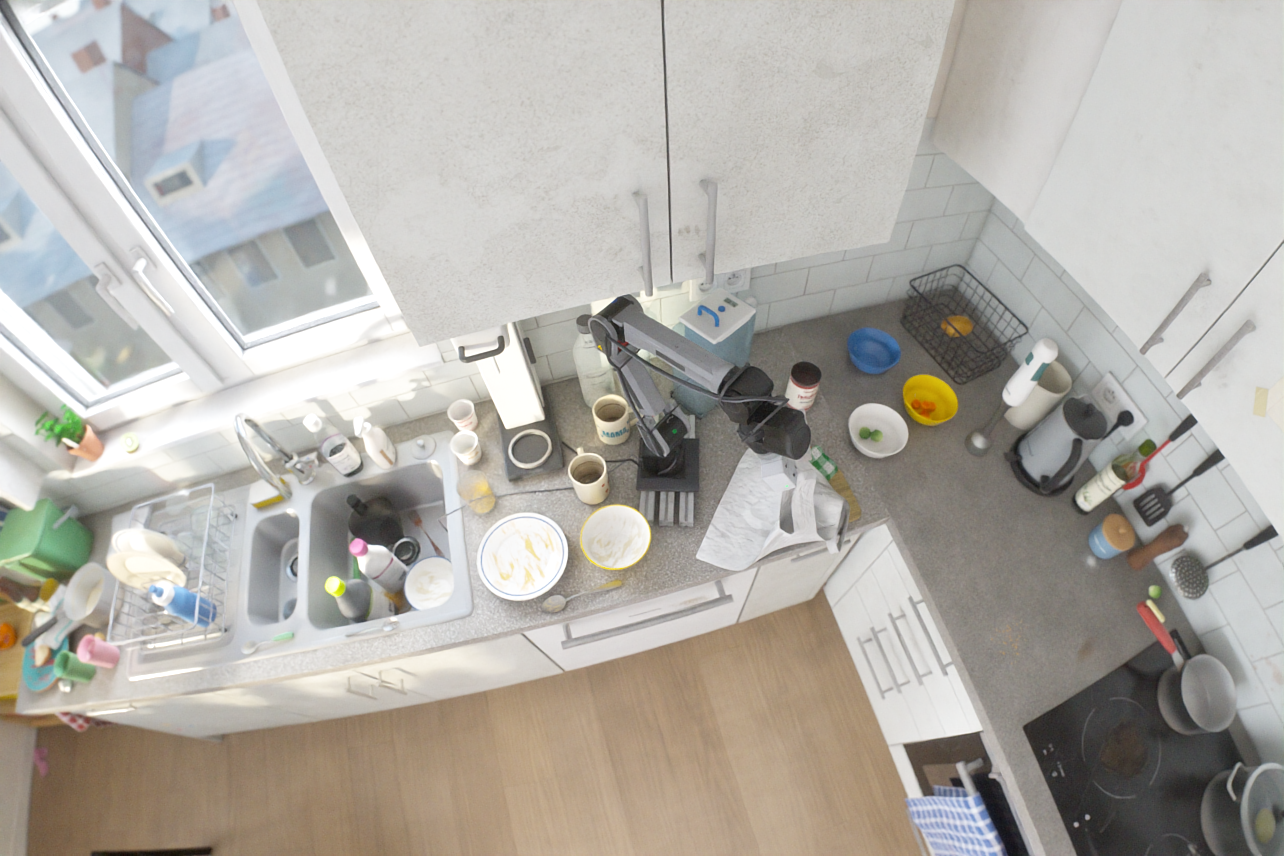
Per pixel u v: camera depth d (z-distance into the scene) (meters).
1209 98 0.473
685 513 1.179
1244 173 0.464
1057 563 1.056
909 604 1.241
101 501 1.268
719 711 1.752
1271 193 0.437
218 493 1.300
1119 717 0.843
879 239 0.867
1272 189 0.434
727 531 1.173
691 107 0.607
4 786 1.369
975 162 0.984
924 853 1.254
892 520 1.159
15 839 1.303
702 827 1.533
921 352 1.429
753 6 0.516
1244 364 0.536
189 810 1.529
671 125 0.621
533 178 0.633
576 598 1.111
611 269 0.783
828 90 0.623
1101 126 0.657
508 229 0.682
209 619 1.055
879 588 1.391
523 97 0.547
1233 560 0.807
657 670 1.849
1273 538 0.712
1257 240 0.475
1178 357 0.644
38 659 0.987
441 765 1.678
